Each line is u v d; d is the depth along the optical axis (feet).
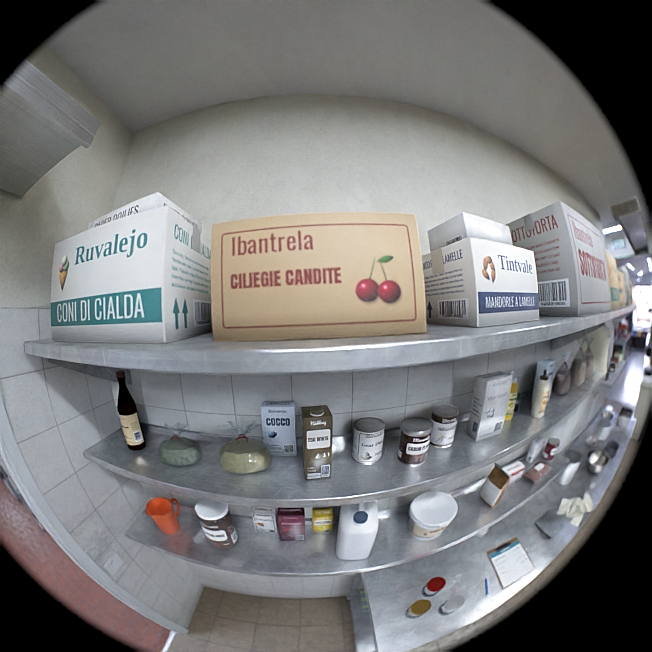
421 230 2.323
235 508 2.421
